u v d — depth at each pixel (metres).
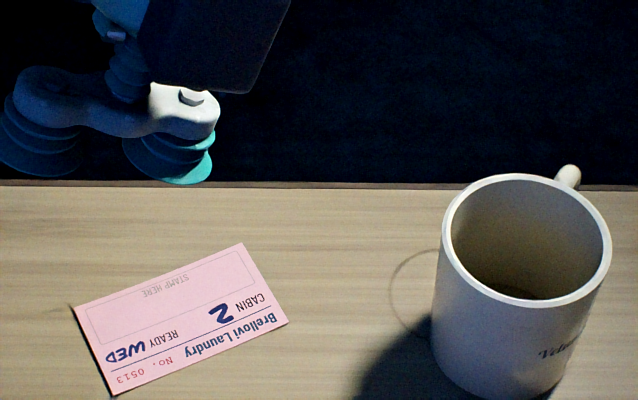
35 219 0.660
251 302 0.624
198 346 0.607
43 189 0.674
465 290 0.530
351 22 2.139
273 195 0.674
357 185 0.680
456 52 2.093
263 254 0.647
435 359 0.598
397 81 2.042
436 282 0.566
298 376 0.597
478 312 0.533
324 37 2.111
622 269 0.645
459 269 0.528
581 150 1.945
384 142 1.949
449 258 0.532
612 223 0.666
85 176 1.888
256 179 1.891
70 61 2.059
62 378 0.594
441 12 2.161
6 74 2.035
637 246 0.655
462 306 0.540
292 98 2.011
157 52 0.318
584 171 1.915
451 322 0.558
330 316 0.621
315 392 0.591
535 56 2.090
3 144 0.370
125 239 0.652
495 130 1.971
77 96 0.367
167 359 0.601
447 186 0.681
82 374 0.595
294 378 0.596
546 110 2.004
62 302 0.624
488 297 0.520
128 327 0.613
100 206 0.667
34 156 0.370
